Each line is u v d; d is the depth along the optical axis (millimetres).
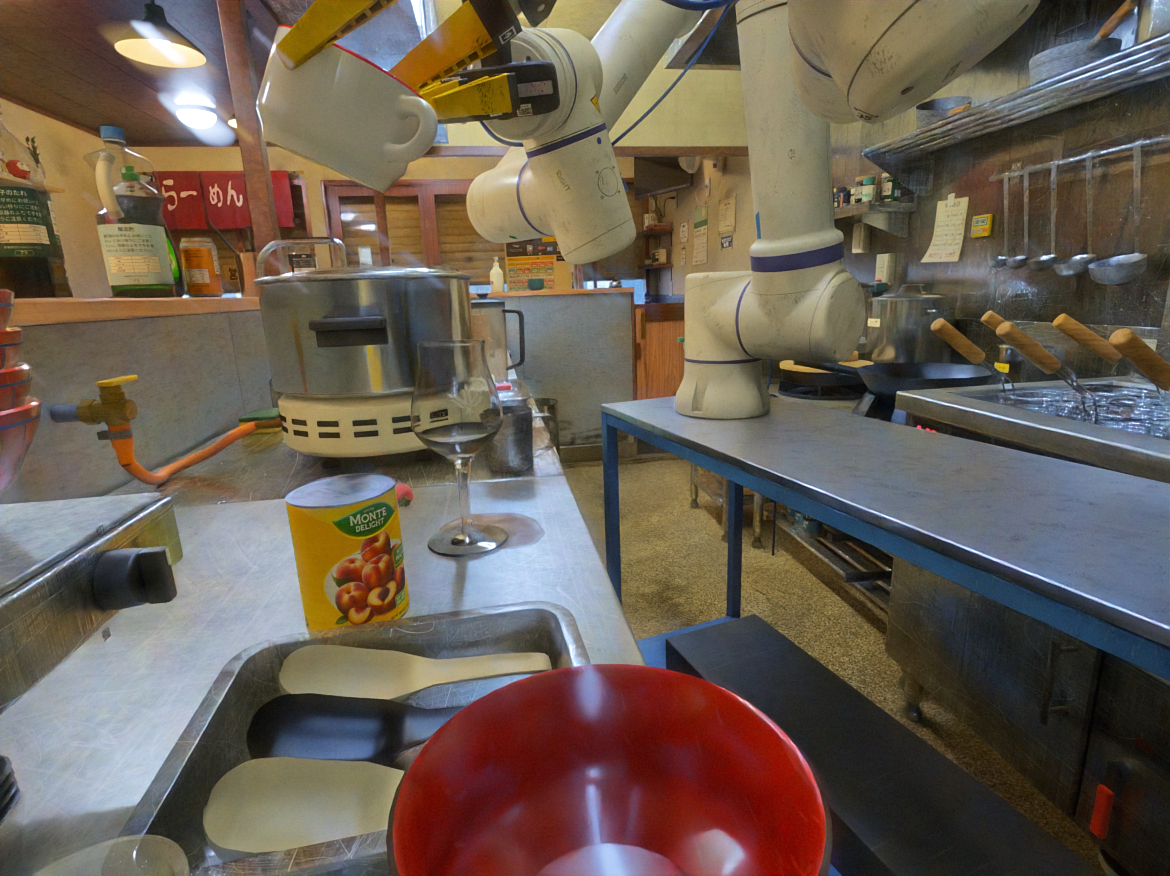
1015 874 816
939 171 2181
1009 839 867
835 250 1014
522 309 3514
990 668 1139
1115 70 1367
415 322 828
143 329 927
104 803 298
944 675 1263
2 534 299
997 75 1911
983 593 583
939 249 2189
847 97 352
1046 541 599
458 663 370
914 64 307
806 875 138
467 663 371
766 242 1040
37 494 692
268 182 1509
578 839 187
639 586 2172
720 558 2372
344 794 281
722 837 178
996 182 1943
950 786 961
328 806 277
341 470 864
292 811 272
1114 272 1473
